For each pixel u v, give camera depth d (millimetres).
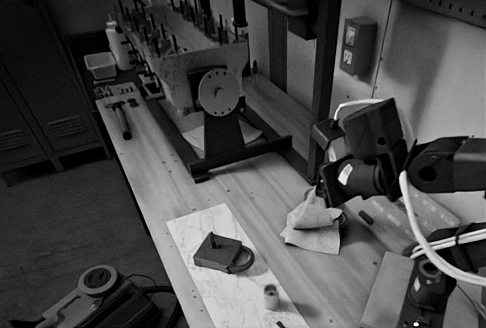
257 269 699
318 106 716
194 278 685
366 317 604
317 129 552
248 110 1115
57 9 2170
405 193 452
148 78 1604
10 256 1969
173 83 762
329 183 563
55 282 1843
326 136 548
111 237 2058
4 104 2049
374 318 603
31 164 2569
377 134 453
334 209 766
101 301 1331
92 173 2482
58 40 1954
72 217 2178
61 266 1916
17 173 2497
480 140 411
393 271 670
